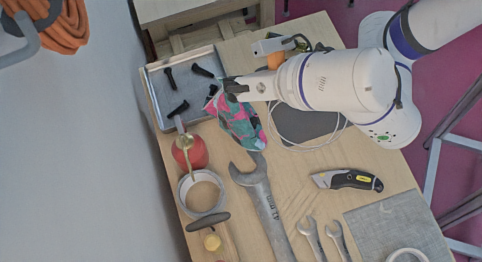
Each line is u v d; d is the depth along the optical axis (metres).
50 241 0.338
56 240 0.350
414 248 0.879
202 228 0.771
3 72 0.352
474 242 1.639
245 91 0.774
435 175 1.618
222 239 0.840
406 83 0.710
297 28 1.121
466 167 1.765
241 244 0.905
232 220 0.927
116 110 0.791
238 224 0.922
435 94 1.911
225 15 1.955
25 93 0.386
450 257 0.867
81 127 0.532
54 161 0.405
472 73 1.944
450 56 1.987
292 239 0.903
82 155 0.499
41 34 0.376
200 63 1.089
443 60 1.980
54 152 0.412
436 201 1.715
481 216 1.678
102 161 0.578
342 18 2.108
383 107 0.617
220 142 1.002
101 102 0.689
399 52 0.712
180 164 0.924
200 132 1.015
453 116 1.501
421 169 1.773
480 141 1.807
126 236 0.570
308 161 0.971
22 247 0.290
